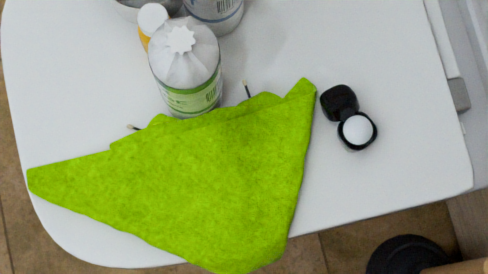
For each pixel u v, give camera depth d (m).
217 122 0.794
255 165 0.806
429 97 0.831
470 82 0.880
